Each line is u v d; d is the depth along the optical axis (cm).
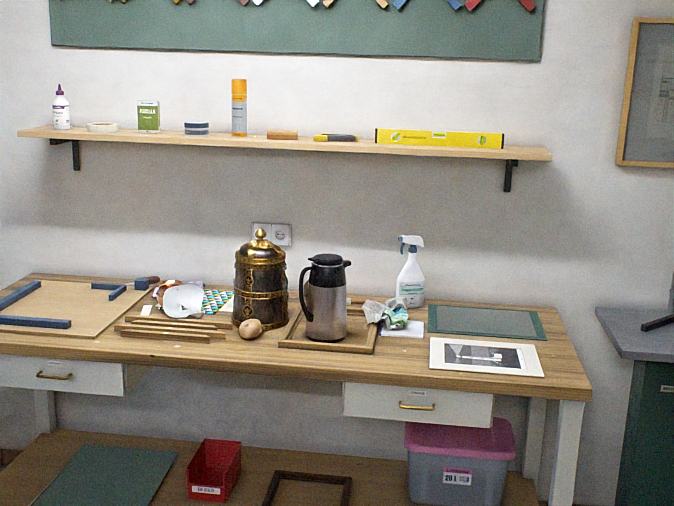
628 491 287.7
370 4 275.8
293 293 303.5
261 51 285.0
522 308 293.7
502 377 231.4
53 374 249.8
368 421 318.2
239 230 304.9
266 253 259.8
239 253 263.8
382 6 273.4
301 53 284.8
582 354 299.3
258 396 321.9
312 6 276.6
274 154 295.5
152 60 292.6
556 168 283.1
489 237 292.6
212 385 323.4
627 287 290.5
